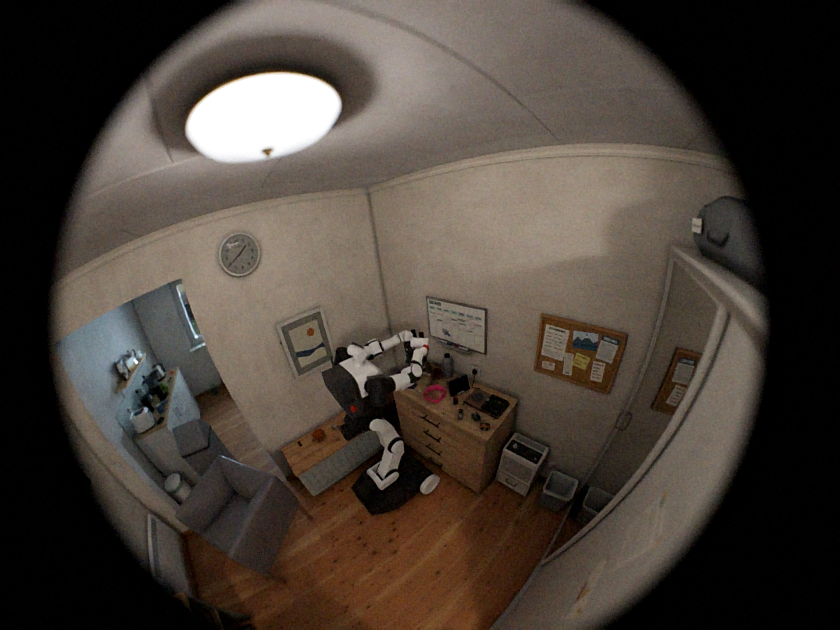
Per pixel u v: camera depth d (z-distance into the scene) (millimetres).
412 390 1900
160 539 760
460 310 1747
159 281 1031
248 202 1300
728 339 216
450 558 1248
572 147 803
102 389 1040
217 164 553
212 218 1193
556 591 482
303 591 989
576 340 1172
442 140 866
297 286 1768
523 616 531
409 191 1673
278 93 267
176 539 945
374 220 2091
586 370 1172
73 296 544
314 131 419
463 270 1611
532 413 1580
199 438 1607
